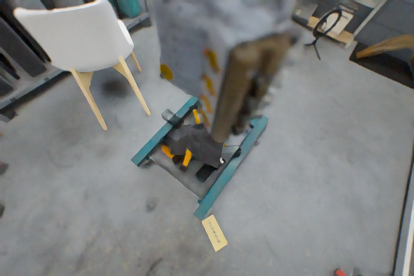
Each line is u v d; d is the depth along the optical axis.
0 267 1.002
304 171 1.349
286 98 1.644
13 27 1.459
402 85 1.805
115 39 0.932
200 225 1.148
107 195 1.190
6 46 1.156
